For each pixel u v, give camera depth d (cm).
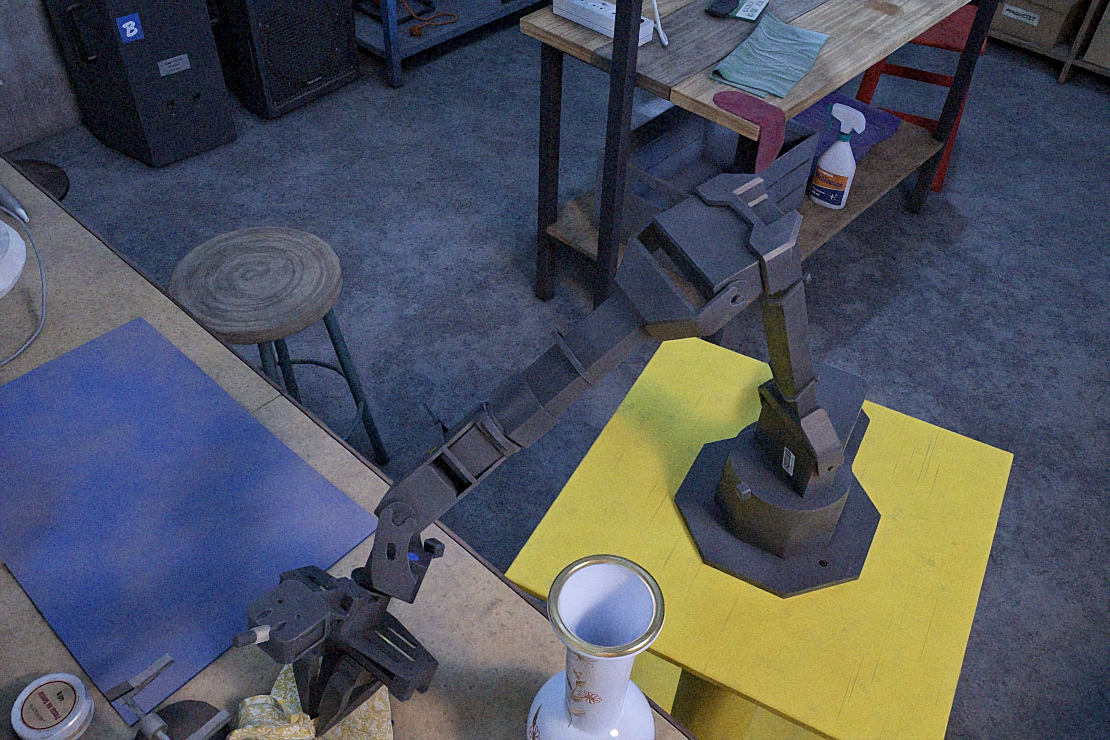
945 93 336.7
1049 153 310.0
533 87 330.4
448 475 73.8
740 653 90.2
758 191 71.0
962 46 263.7
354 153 296.8
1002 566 194.2
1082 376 235.2
